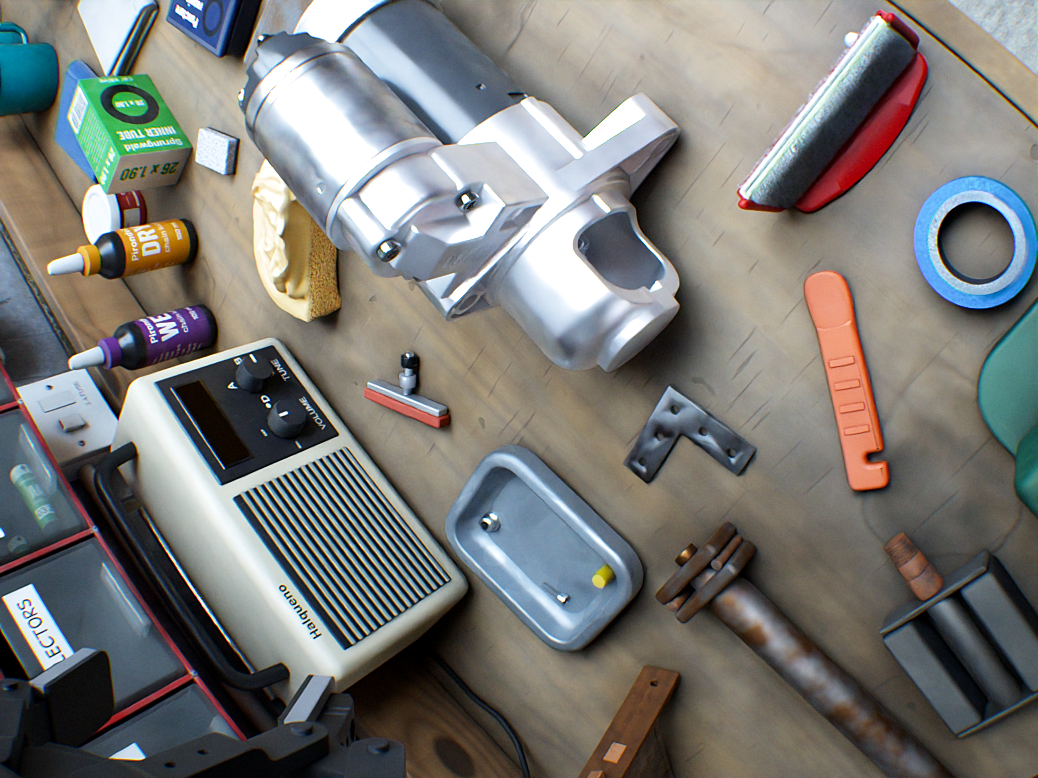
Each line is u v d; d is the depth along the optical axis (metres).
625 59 0.435
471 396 0.556
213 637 0.599
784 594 0.462
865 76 0.330
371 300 0.585
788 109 0.393
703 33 0.406
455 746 0.615
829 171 0.385
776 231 0.414
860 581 0.433
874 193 0.380
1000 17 1.012
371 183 0.348
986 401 0.359
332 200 0.350
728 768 0.515
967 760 0.415
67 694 0.186
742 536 0.469
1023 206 0.327
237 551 0.504
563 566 0.544
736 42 0.398
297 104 0.354
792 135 0.347
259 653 0.523
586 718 0.575
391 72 0.418
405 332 0.574
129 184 0.641
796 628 0.449
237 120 0.623
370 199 0.348
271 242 0.563
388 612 0.531
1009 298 0.341
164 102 0.673
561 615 0.554
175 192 0.693
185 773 0.133
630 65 0.434
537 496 0.541
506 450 0.529
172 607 0.490
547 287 0.393
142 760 0.135
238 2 0.560
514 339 0.524
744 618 0.448
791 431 0.437
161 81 0.672
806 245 0.407
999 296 0.344
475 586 0.600
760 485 0.455
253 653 0.528
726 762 0.515
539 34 0.459
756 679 0.487
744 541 0.466
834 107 0.339
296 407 0.580
